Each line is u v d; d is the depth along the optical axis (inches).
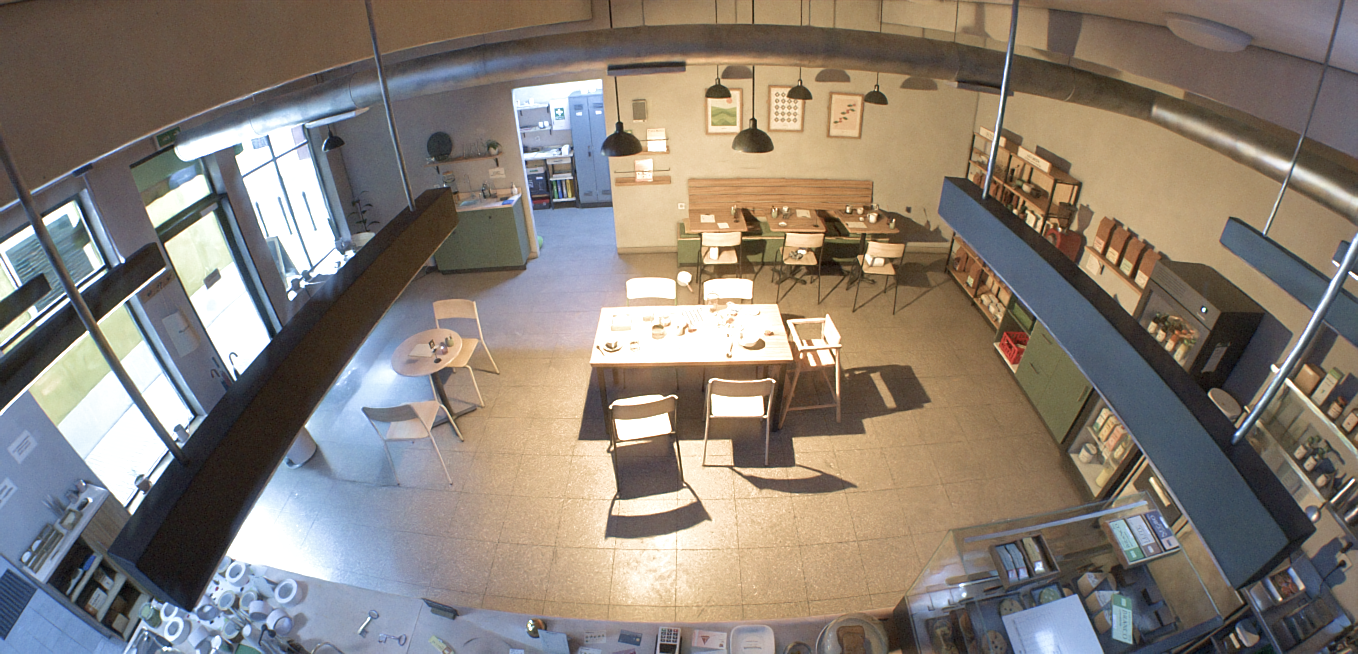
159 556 8.14
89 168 21.64
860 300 206.53
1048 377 133.50
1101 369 13.01
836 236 221.47
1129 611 35.73
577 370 180.87
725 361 133.84
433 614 70.08
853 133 208.77
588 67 91.44
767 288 218.34
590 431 156.11
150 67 20.37
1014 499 117.70
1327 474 42.93
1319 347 48.24
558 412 163.83
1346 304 12.48
